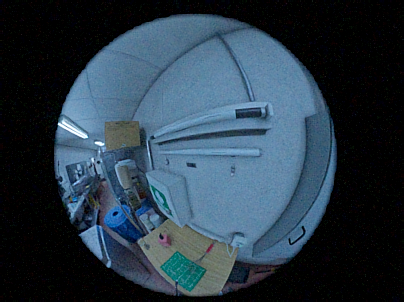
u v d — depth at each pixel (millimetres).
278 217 131
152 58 189
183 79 274
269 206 166
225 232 316
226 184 271
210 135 272
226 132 235
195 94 263
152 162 652
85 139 663
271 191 164
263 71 87
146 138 649
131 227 625
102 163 263
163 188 323
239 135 212
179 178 386
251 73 116
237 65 118
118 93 356
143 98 616
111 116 651
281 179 140
